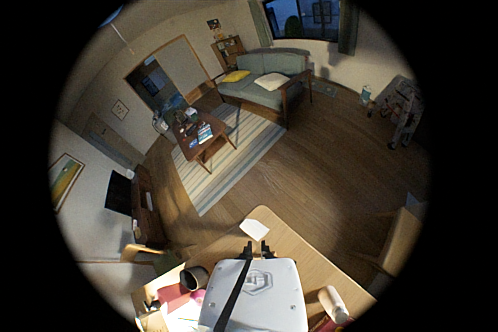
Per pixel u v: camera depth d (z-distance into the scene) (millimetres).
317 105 1335
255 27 1367
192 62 1941
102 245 309
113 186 804
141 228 790
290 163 1101
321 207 787
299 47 1350
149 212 1063
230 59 2436
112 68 706
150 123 2156
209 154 1281
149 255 758
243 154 1335
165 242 918
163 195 1484
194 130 1199
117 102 1196
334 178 849
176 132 1365
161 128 1637
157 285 226
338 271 131
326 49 971
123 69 906
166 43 1176
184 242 1014
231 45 2009
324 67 1344
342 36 523
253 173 1188
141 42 800
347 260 406
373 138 759
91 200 448
